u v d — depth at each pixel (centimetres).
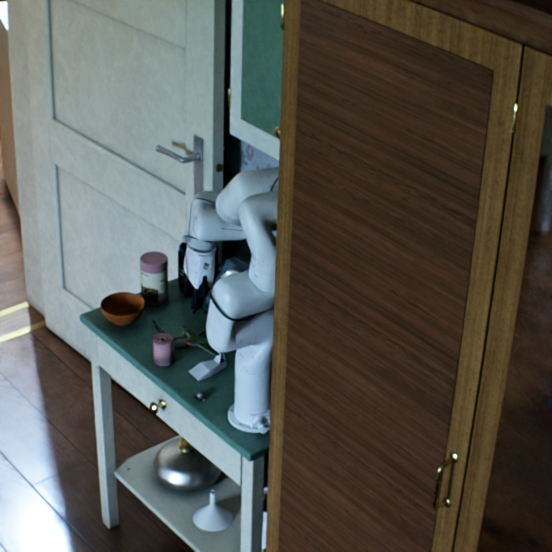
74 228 420.4
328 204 231.4
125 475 354.9
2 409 415.7
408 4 198.0
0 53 518.1
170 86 349.0
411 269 218.3
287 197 241.6
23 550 356.5
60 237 429.3
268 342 277.9
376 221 221.8
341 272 234.8
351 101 216.8
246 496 292.1
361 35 209.1
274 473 278.4
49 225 430.4
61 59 390.8
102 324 325.9
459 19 190.3
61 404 419.5
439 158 203.6
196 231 291.0
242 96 312.7
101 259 412.9
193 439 303.9
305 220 238.8
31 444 400.0
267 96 304.3
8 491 379.2
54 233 429.4
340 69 216.4
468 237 204.0
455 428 222.5
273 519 285.4
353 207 225.8
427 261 214.2
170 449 352.9
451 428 223.4
